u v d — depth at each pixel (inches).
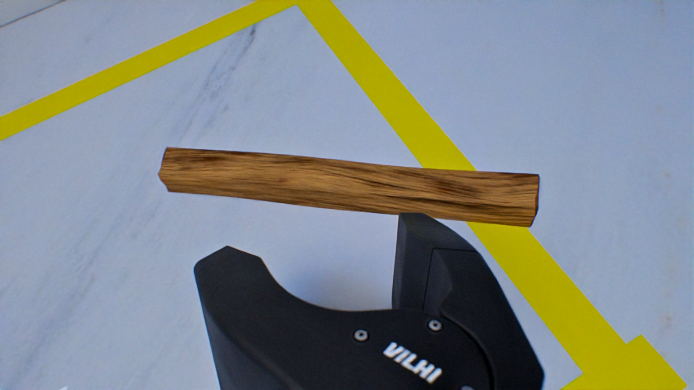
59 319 10.96
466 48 13.88
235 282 5.71
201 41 15.58
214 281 5.83
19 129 14.48
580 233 10.45
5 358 10.62
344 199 11.06
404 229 7.27
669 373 8.79
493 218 10.62
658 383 8.72
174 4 16.87
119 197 12.61
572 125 11.98
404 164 12.01
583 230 10.48
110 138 13.80
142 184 12.75
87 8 17.43
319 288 10.55
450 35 14.26
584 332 9.35
